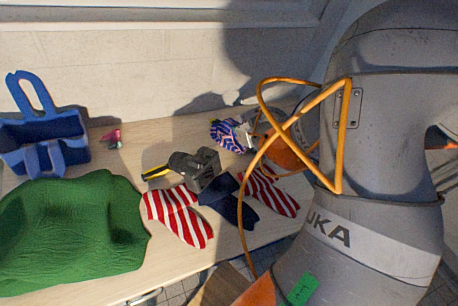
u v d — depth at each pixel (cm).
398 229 22.1
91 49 67.7
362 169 23.5
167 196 75.9
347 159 24.6
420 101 22.0
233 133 95.3
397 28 22.0
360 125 23.4
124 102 85.9
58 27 60.2
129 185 76.7
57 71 68.9
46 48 63.3
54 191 61.9
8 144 72.6
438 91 21.9
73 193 63.2
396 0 23.2
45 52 63.9
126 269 62.1
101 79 75.7
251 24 80.0
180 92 91.7
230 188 82.7
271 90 111.1
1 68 63.1
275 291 27.0
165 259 66.9
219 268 71.6
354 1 87.2
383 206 22.6
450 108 22.9
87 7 66.2
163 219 72.6
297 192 88.3
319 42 98.9
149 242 68.7
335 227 25.0
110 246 62.0
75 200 63.2
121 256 62.5
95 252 58.5
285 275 27.5
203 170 71.0
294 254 28.5
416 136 22.5
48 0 62.0
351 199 23.6
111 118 89.0
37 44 62.0
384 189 22.6
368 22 23.7
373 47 22.6
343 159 25.0
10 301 55.6
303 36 93.2
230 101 106.4
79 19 62.1
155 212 70.7
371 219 23.0
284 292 26.2
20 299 56.2
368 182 23.3
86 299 58.4
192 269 66.6
